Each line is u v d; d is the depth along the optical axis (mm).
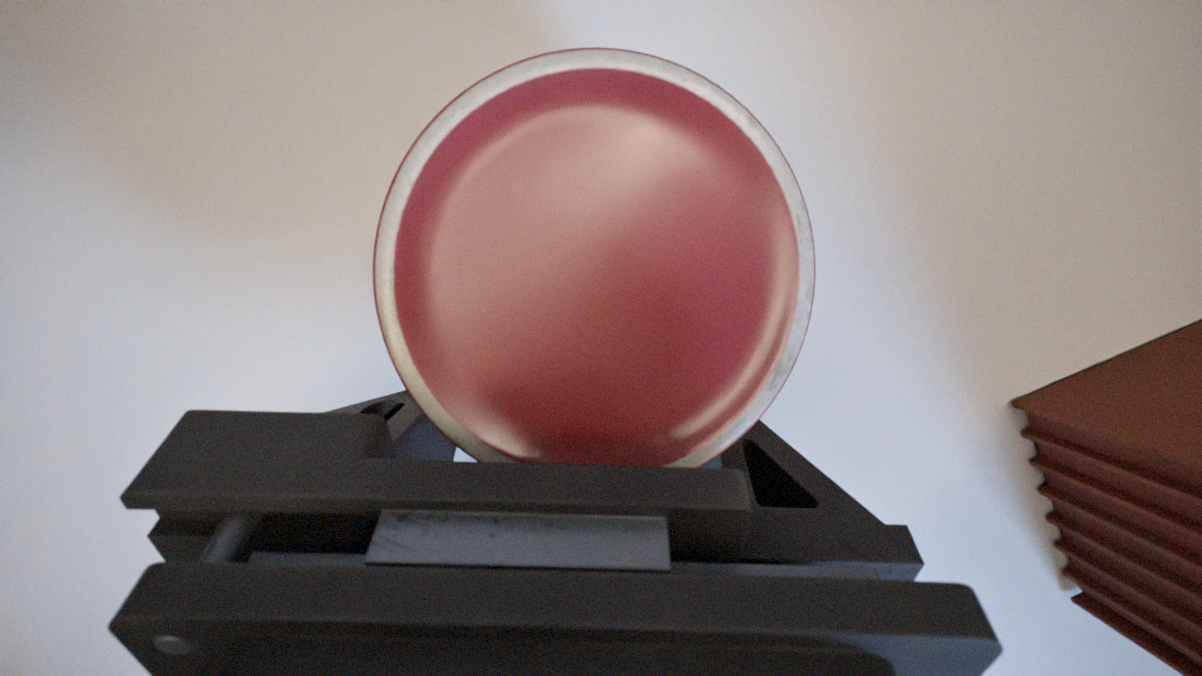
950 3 206
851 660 72
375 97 192
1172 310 231
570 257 110
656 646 73
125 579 205
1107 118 218
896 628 72
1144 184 223
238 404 200
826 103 207
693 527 87
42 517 199
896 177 213
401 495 84
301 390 202
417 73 192
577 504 84
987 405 229
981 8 208
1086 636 248
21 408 194
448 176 106
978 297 222
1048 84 214
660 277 112
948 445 230
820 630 71
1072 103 216
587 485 87
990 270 221
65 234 188
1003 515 236
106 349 194
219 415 95
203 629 72
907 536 111
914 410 226
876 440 226
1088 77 215
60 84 182
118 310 193
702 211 111
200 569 75
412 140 195
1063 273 224
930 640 72
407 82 192
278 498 84
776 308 115
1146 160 222
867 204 213
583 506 85
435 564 79
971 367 226
